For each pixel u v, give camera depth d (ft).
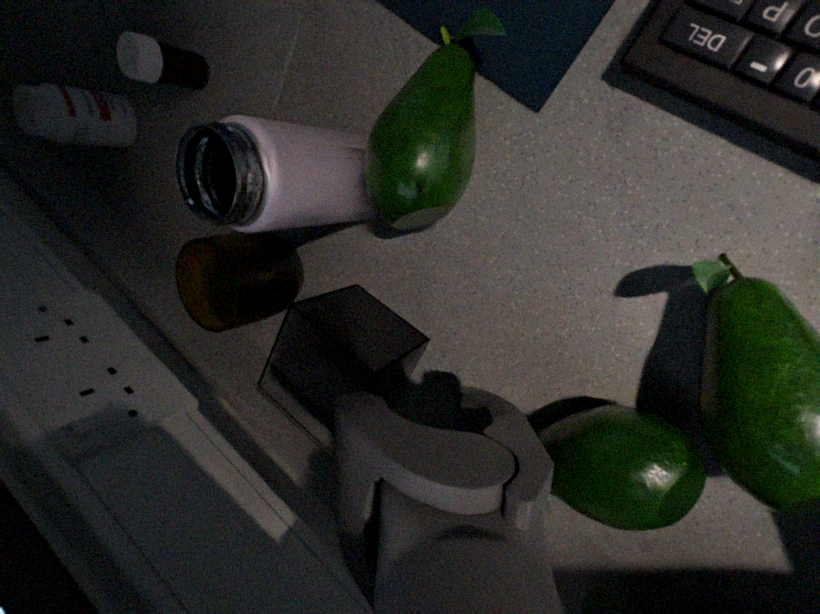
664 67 0.750
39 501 0.960
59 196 1.685
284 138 0.803
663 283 0.877
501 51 0.917
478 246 1.051
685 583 0.993
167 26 1.392
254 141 0.767
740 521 0.908
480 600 0.404
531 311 1.024
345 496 0.702
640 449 0.776
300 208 0.857
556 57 0.870
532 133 0.933
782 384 0.655
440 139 0.834
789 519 0.864
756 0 0.684
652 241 0.870
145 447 1.005
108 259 1.539
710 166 0.798
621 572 1.062
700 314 0.858
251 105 1.297
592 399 1.001
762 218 0.778
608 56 0.835
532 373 1.058
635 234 0.882
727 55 0.698
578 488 0.834
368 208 1.068
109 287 1.533
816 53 0.663
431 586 0.430
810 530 0.851
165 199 1.599
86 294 1.234
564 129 0.901
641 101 0.825
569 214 0.934
